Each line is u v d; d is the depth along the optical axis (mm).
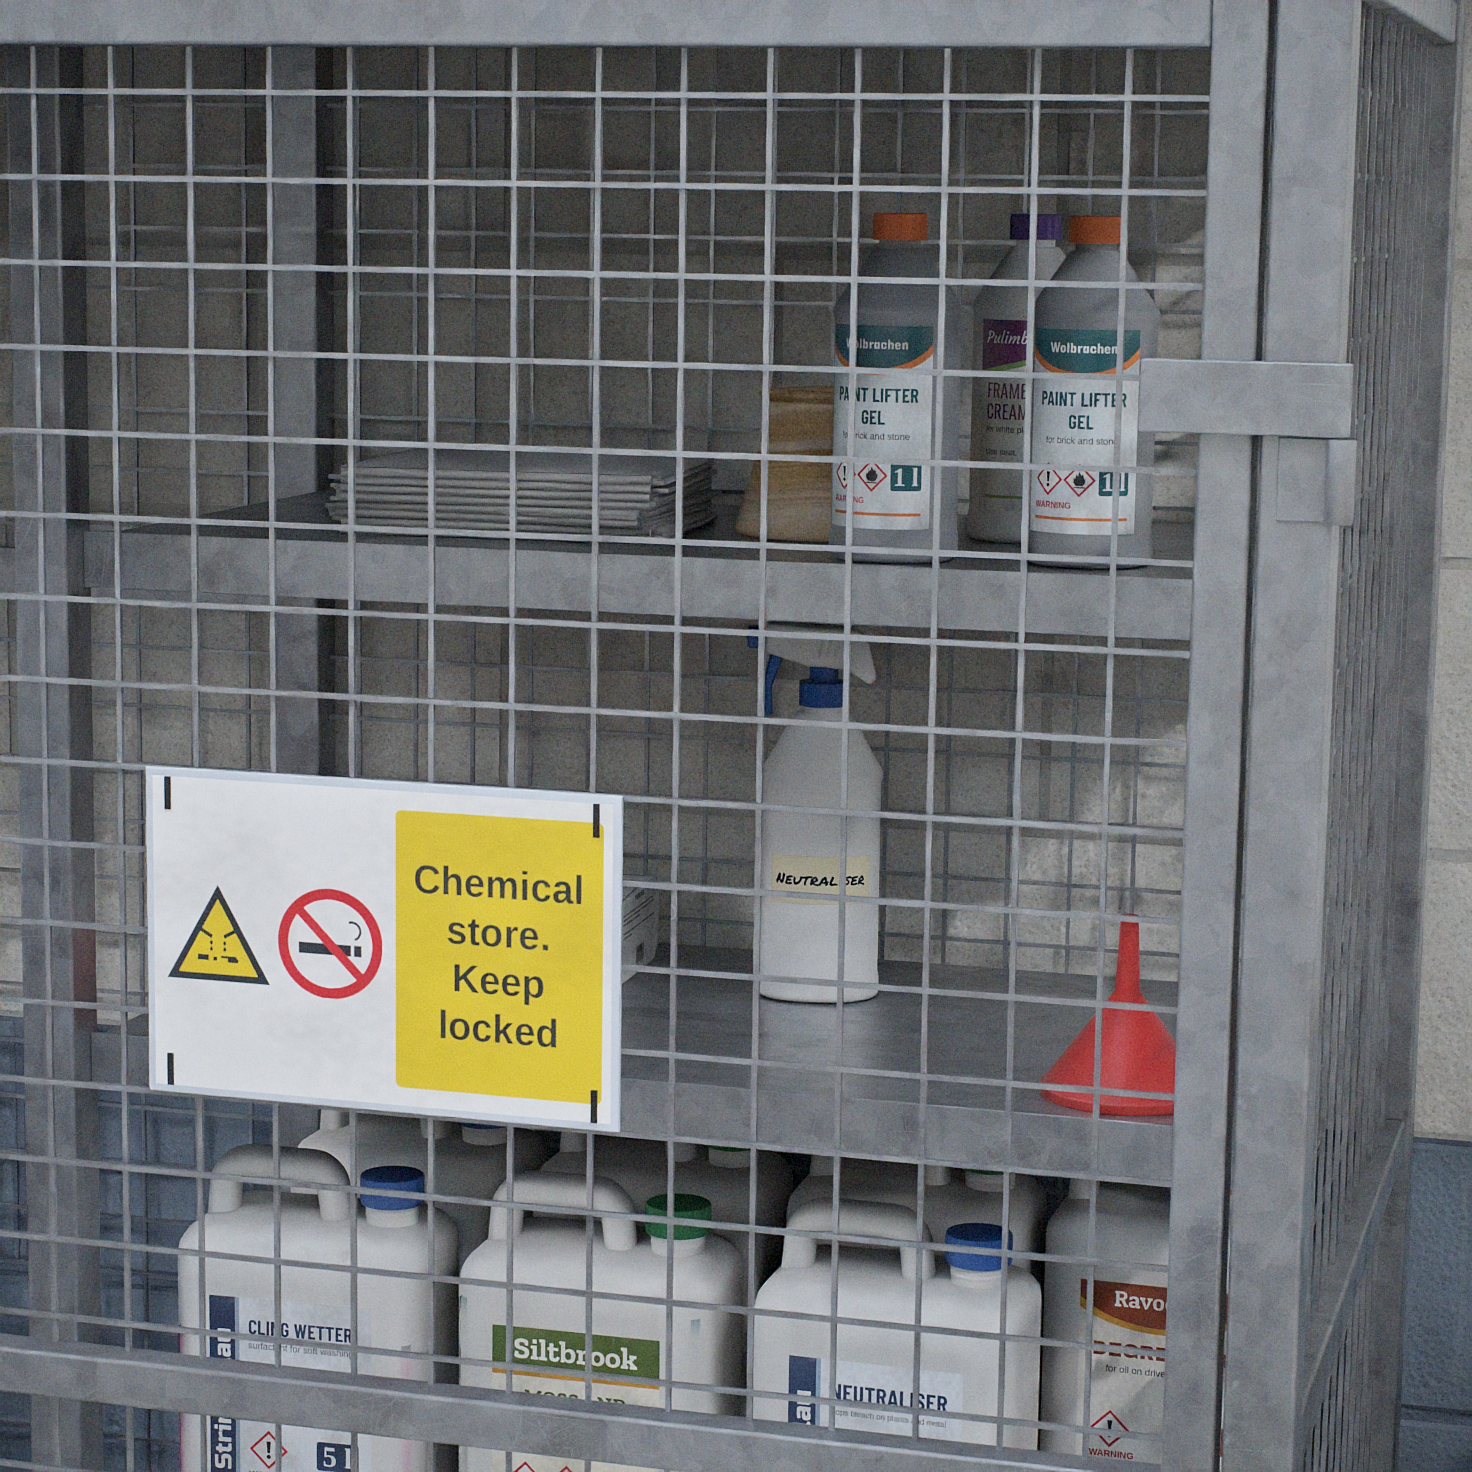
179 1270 2534
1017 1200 2628
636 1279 2434
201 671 2925
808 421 2465
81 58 2380
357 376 2831
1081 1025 2562
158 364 2894
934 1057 2460
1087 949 2729
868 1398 2393
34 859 2440
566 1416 2052
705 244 2753
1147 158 2644
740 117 2726
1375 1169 2518
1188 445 2649
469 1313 2468
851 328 1926
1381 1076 2655
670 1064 2020
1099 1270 2579
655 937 2762
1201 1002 1907
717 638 2795
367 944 2053
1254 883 1889
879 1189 2643
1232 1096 1932
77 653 2425
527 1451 2063
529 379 2806
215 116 2848
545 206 2781
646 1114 2370
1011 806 2748
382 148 2812
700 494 2562
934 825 2772
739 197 2736
